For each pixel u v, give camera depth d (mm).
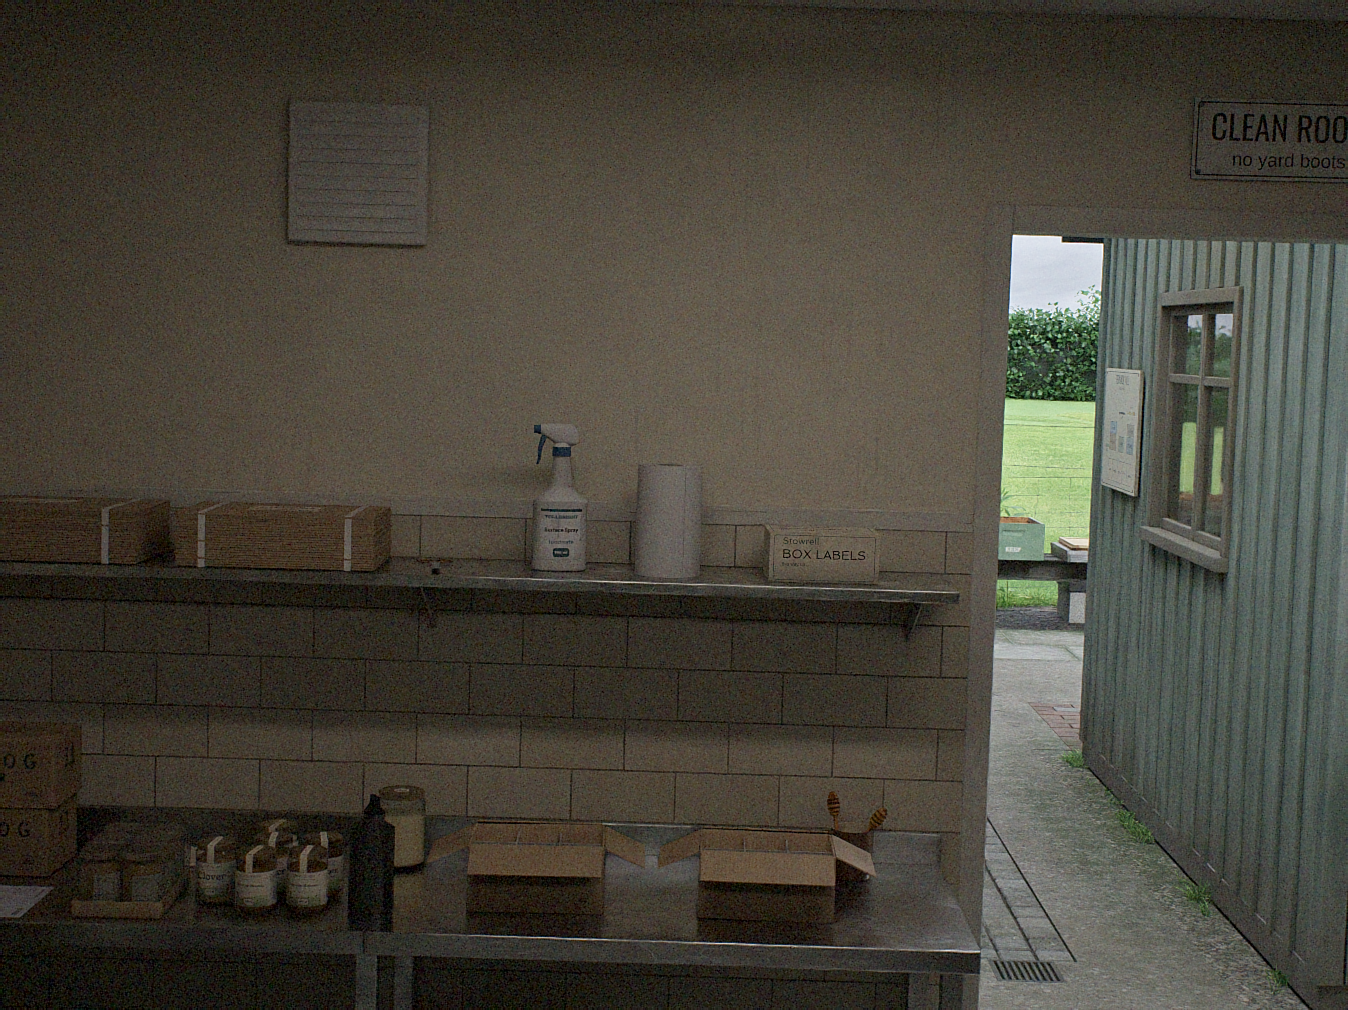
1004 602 13618
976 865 3765
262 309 3697
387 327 3697
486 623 3738
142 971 3803
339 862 3415
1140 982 5707
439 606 3736
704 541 3721
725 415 3705
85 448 3723
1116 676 8140
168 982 3804
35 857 3495
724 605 3731
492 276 3687
